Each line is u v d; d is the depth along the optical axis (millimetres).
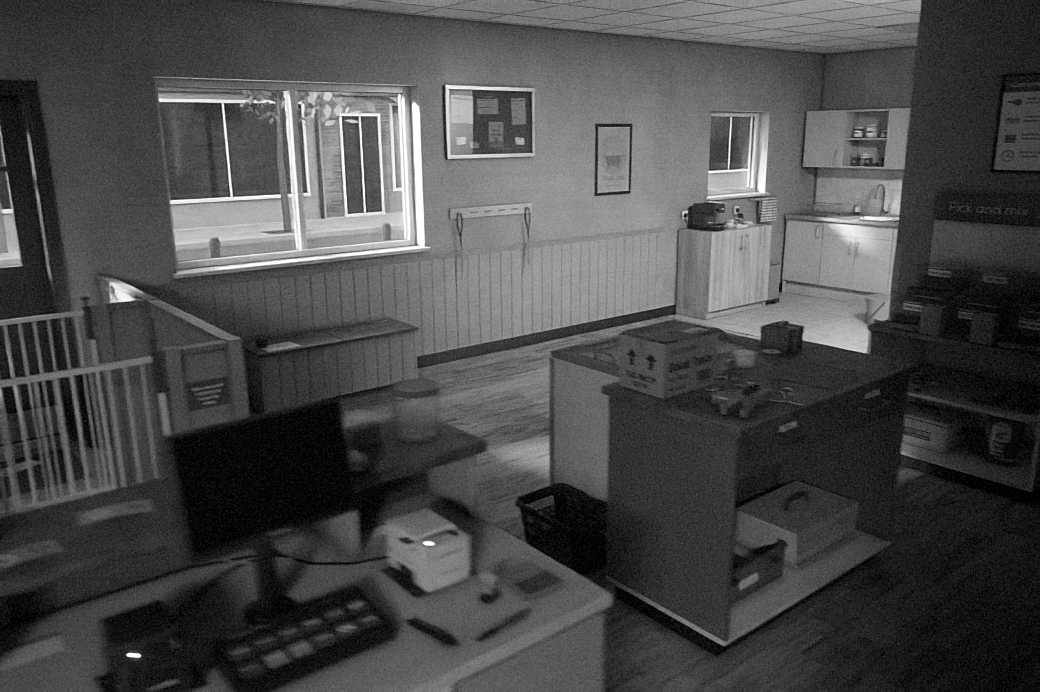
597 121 7408
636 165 7827
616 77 7454
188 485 1443
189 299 5424
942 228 4839
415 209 6507
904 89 8784
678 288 8496
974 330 4169
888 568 3544
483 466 4681
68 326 4992
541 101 6966
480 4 5661
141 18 4941
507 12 6042
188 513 1440
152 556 1777
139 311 4220
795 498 3535
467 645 1542
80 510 1663
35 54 4639
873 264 8765
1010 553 3659
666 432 2930
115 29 4865
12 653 1530
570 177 7330
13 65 4583
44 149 4740
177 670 1388
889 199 9099
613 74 7424
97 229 5005
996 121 4545
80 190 4908
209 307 5517
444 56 6295
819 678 2835
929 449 4597
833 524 3484
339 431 1621
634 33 7382
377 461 1898
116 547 1511
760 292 8748
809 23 6826
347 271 6112
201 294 5467
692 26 6940
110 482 4300
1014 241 4549
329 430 1609
